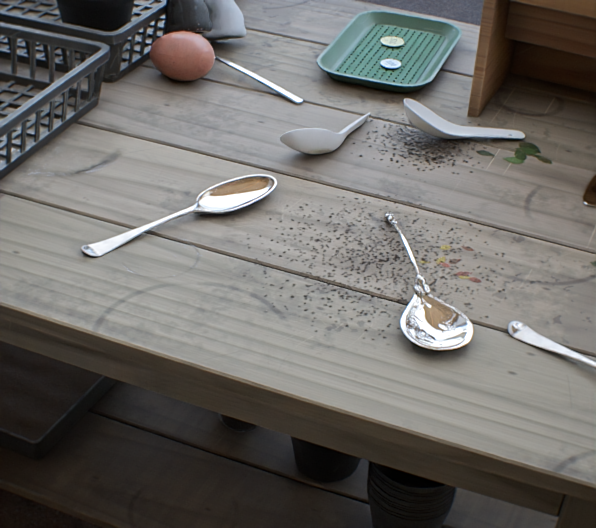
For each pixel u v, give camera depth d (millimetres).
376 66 1345
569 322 975
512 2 1238
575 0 1143
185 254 1034
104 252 1029
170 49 1271
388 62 1347
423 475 938
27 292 980
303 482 1301
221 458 1324
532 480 841
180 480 1293
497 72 1289
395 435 870
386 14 1447
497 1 1184
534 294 1006
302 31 1428
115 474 1296
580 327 970
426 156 1190
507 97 1307
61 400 1332
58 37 1237
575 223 1100
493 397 895
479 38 1207
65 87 1158
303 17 1464
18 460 1305
